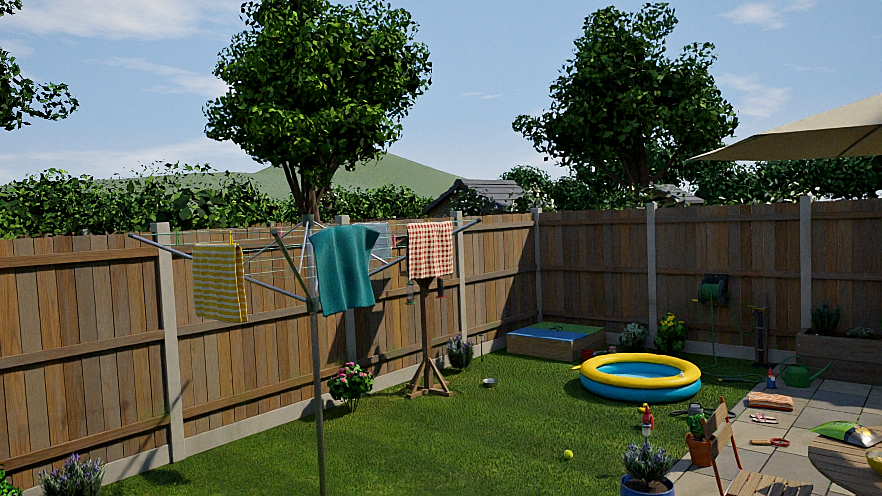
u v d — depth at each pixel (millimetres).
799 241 6534
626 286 7861
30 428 3956
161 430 4608
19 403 3906
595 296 8160
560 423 5152
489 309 7852
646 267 7638
